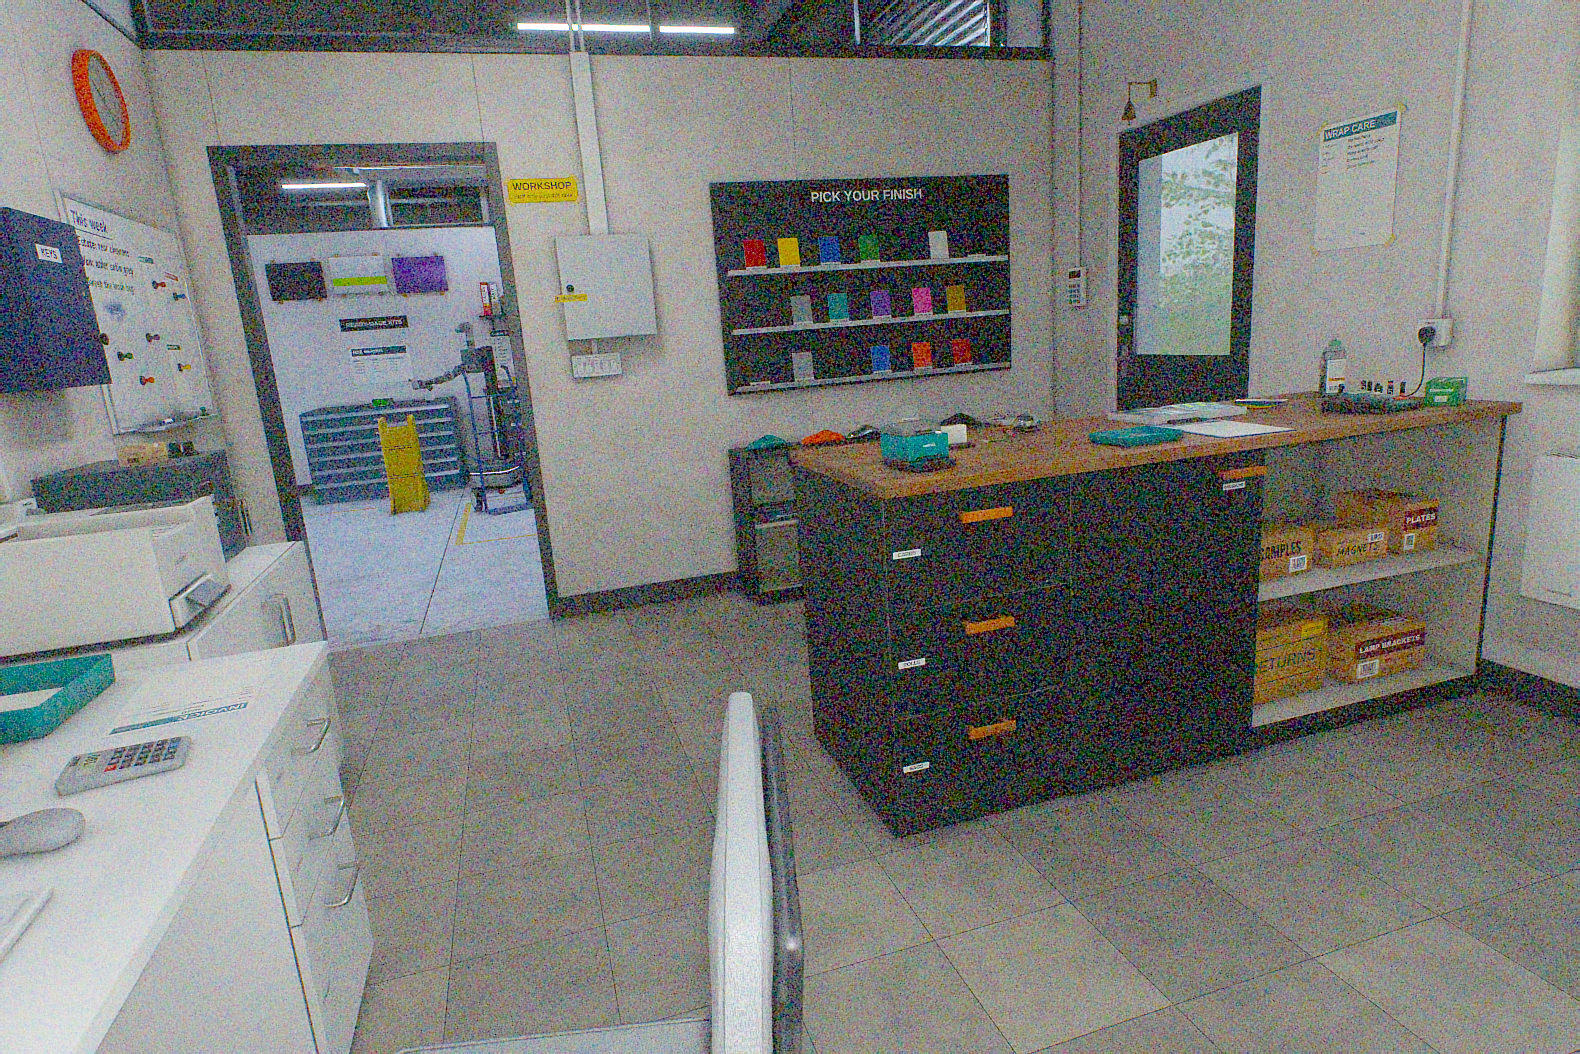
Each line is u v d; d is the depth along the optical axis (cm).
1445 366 280.4
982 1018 165.9
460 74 371.6
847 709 248.6
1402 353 293.3
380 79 363.5
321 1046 150.4
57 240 226.9
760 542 450.4
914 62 427.3
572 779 268.5
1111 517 223.3
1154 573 230.7
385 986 186.2
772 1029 71.4
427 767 283.4
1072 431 264.7
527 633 408.3
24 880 100.3
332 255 858.6
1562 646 259.0
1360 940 178.4
